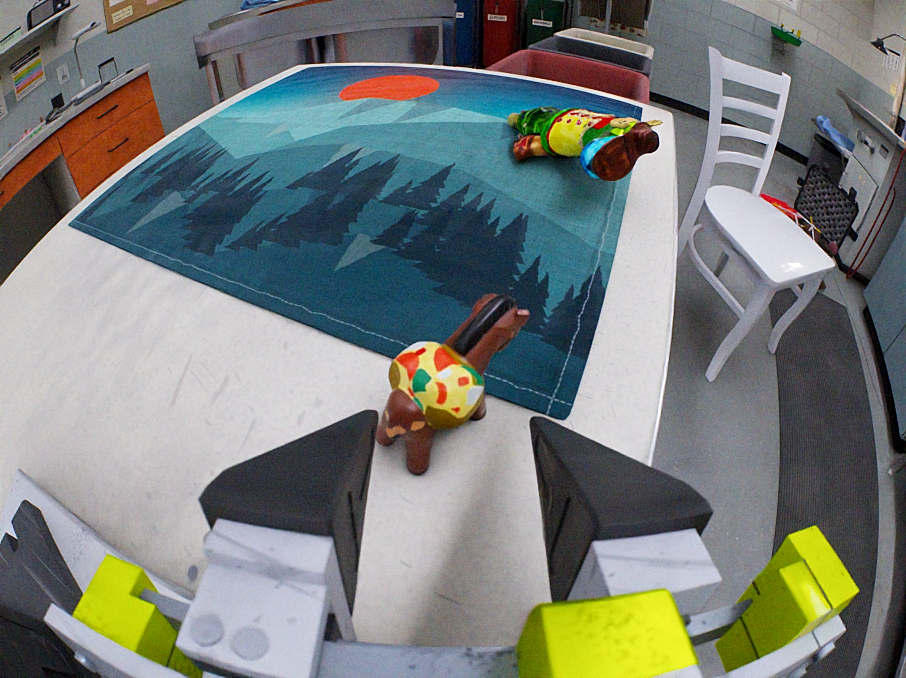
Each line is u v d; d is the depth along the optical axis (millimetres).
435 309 201
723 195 1119
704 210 1097
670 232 248
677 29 2436
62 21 795
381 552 133
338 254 228
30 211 1210
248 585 57
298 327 196
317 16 1109
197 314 203
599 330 195
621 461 93
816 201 1605
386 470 152
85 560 100
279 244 236
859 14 1161
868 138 1271
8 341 193
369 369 181
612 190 275
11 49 538
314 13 1097
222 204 271
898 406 962
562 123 258
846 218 1406
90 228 276
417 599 122
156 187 306
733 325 1379
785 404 1146
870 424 1052
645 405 169
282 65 1310
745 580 811
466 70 480
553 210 255
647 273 221
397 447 158
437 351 138
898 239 1075
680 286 1503
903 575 620
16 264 1216
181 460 150
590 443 105
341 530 72
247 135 358
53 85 1003
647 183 289
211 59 1190
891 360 1080
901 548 696
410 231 240
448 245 231
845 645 561
